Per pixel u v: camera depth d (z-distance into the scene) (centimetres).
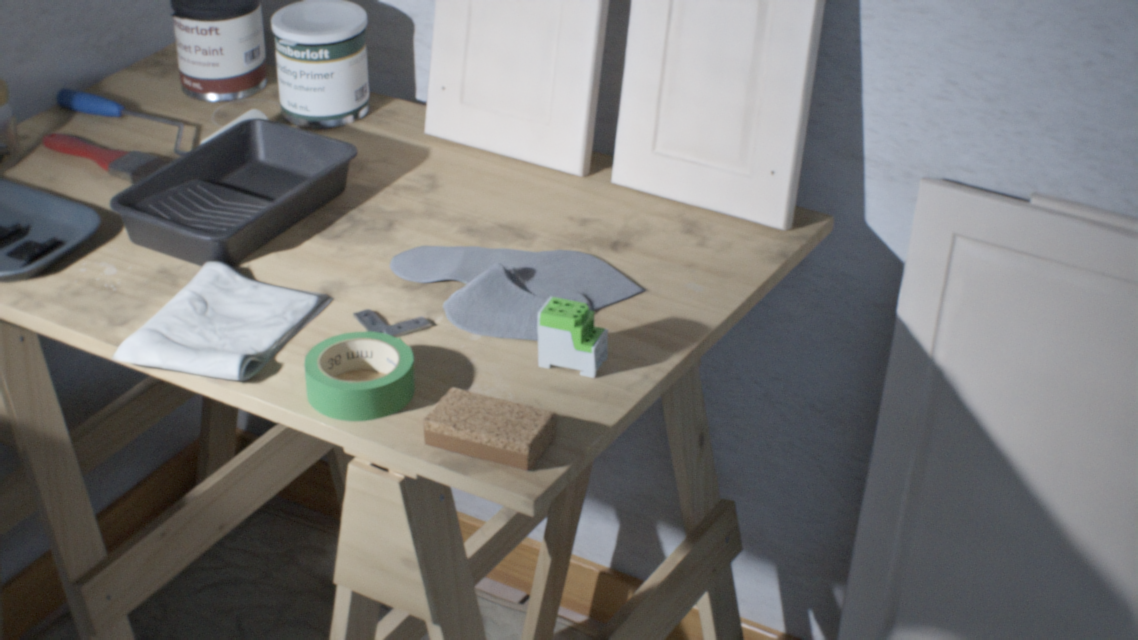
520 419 187.7
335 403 192.2
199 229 217.7
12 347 224.6
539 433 185.9
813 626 262.2
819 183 230.9
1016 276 215.8
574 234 224.0
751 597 265.8
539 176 236.1
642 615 231.5
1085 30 205.0
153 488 296.3
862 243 231.4
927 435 225.7
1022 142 214.6
